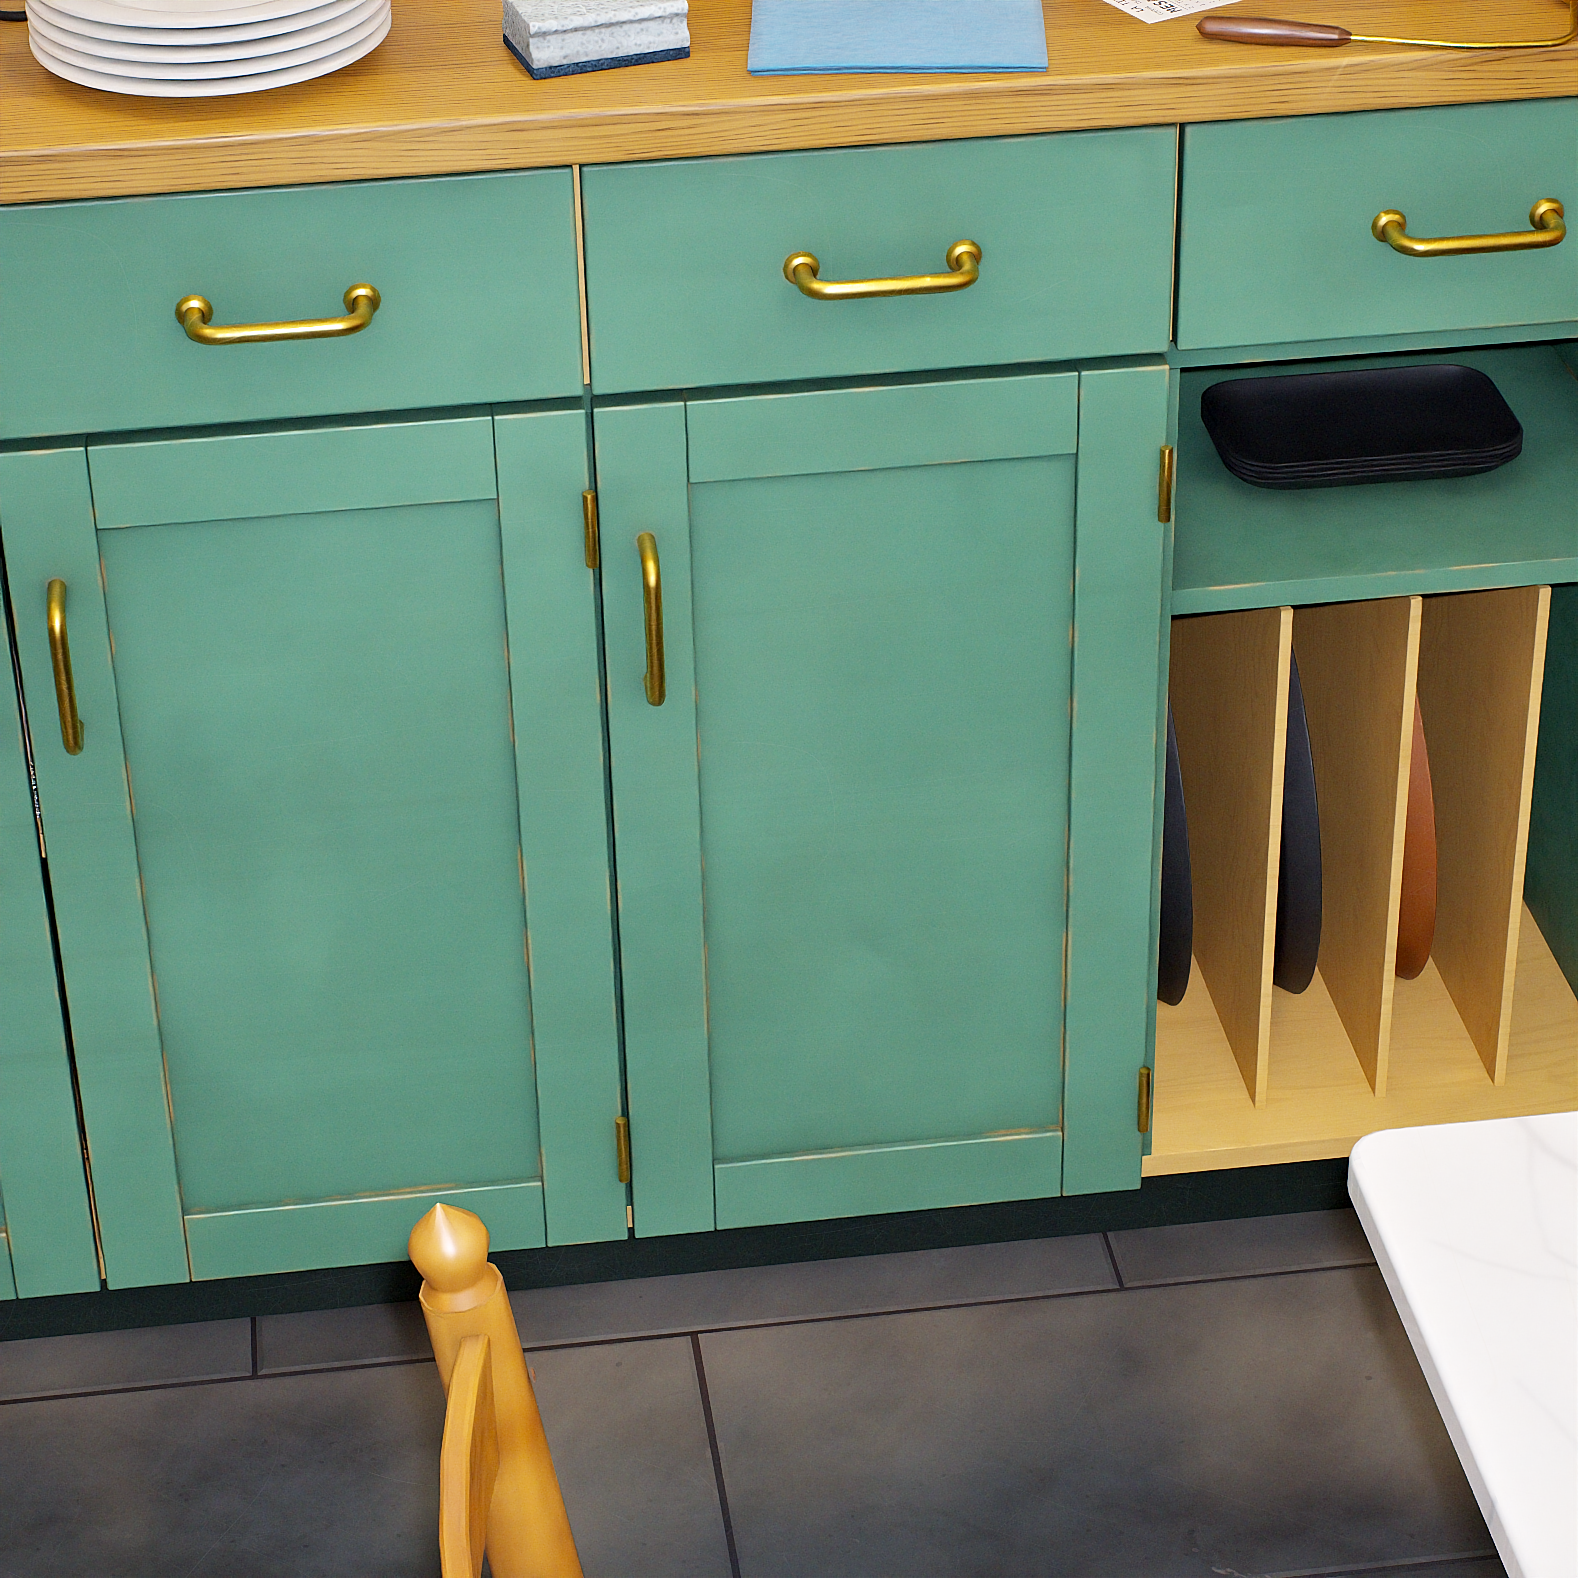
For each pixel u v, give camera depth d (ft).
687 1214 8.630
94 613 7.666
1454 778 9.111
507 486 7.645
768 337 7.555
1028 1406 8.598
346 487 7.600
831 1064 8.500
